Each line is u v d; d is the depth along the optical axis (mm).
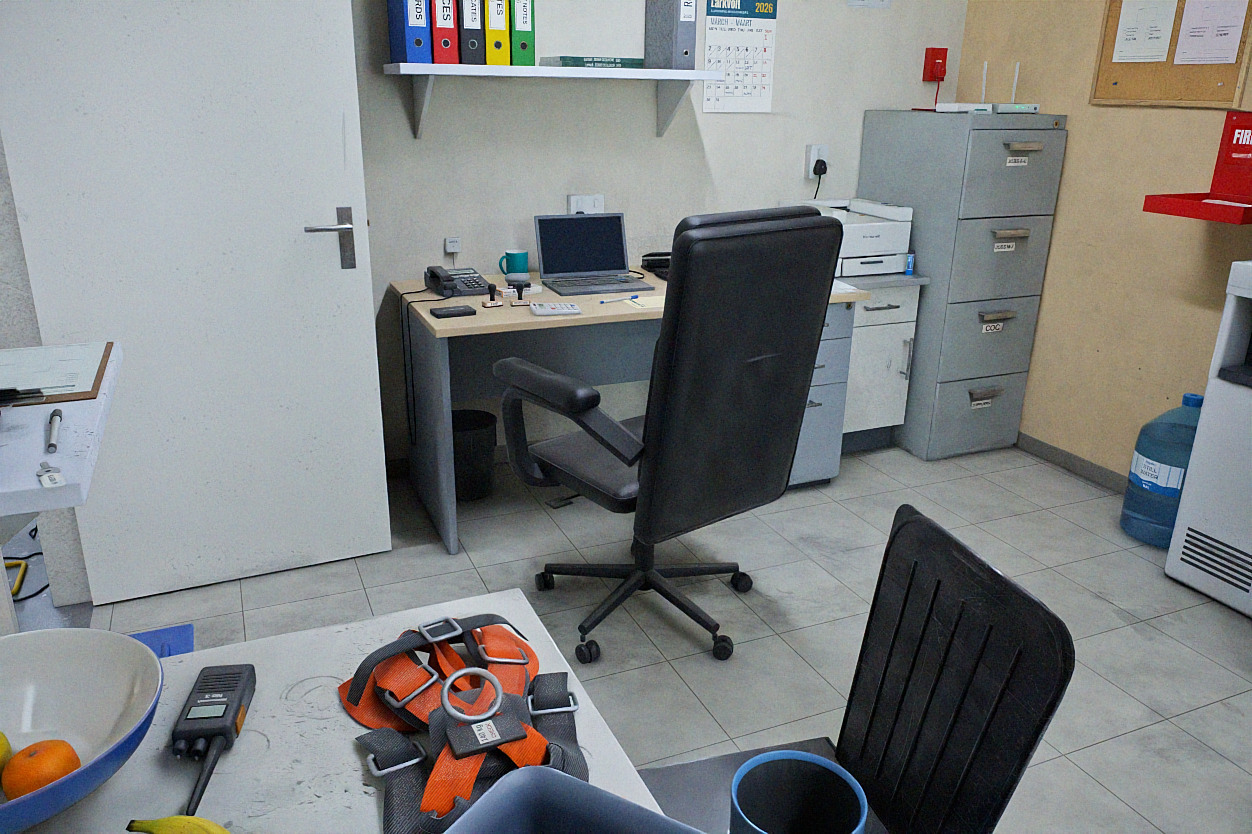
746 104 3596
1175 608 2684
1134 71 3199
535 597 2687
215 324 2510
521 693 1003
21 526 1131
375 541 2901
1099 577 2849
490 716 928
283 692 1054
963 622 1182
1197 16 2975
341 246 2586
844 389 3346
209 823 823
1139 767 2046
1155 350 3263
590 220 3324
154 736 980
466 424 3425
